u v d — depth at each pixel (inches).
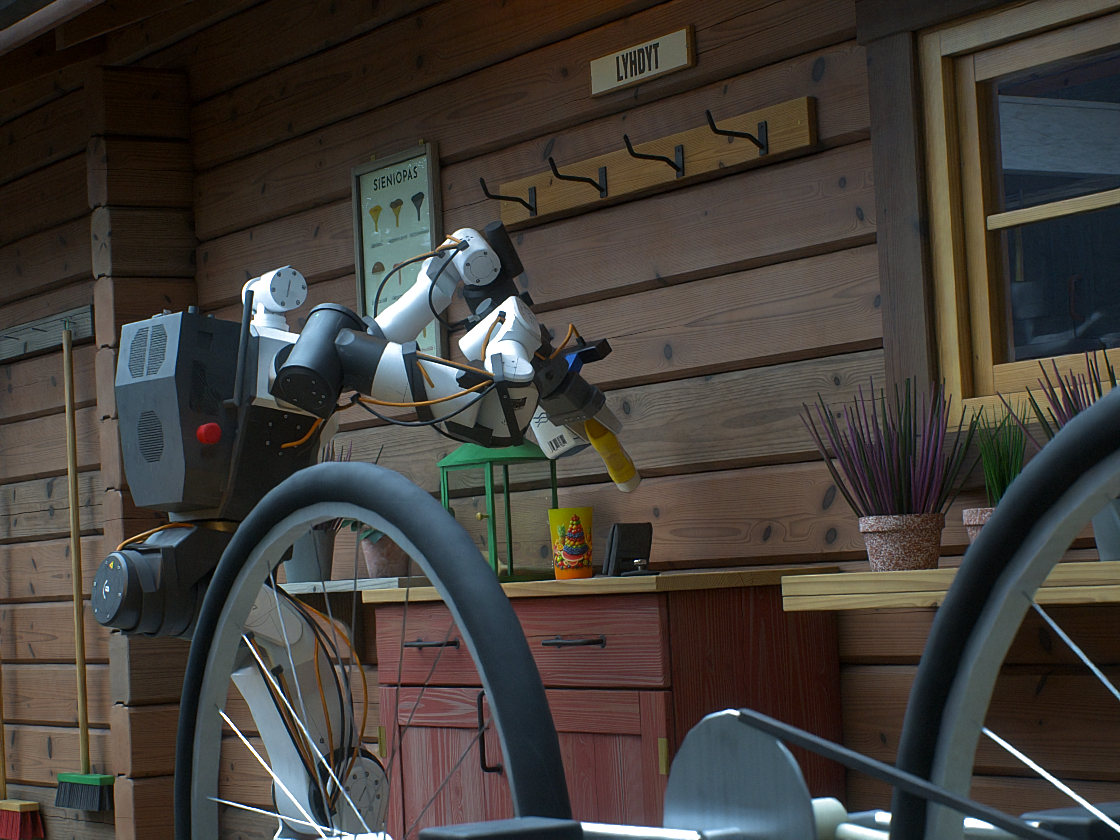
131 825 242.00
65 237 275.82
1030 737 154.27
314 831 168.38
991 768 157.35
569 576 187.29
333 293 226.08
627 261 188.62
